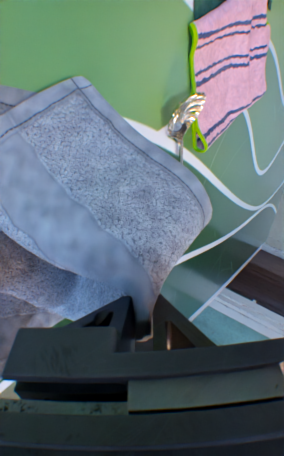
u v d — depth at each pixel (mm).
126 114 203
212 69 267
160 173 132
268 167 667
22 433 54
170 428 54
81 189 125
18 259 137
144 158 137
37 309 184
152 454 52
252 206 668
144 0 168
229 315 1765
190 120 272
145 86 207
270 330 1612
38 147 129
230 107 332
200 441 51
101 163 133
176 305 472
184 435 52
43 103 132
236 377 65
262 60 328
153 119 231
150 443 51
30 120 128
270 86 460
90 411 65
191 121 273
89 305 162
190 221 125
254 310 1710
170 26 200
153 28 186
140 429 54
